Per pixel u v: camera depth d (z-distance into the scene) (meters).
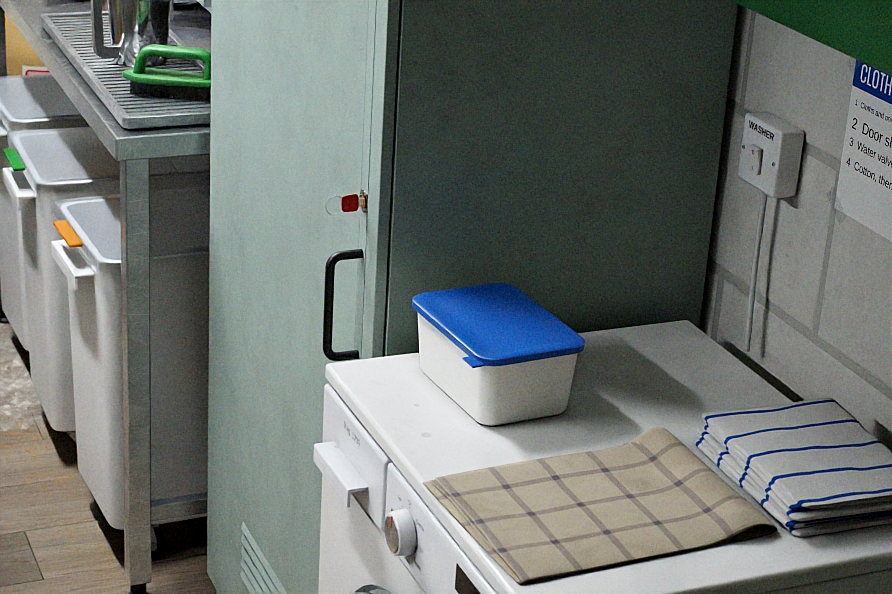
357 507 2.199
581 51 2.275
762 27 2.317
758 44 2.329
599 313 2.437
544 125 2.295
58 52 3.340
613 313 2.446
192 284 3.201
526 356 2.084
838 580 1.889
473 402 2.118
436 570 1.966
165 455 3.316
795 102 2.266
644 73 2.323
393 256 2.282
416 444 2.067
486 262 2.338
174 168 3.856
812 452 2.016
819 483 1.955
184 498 3.256
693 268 2.469
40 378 3.750
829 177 2.217
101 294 3.163
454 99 2.232
